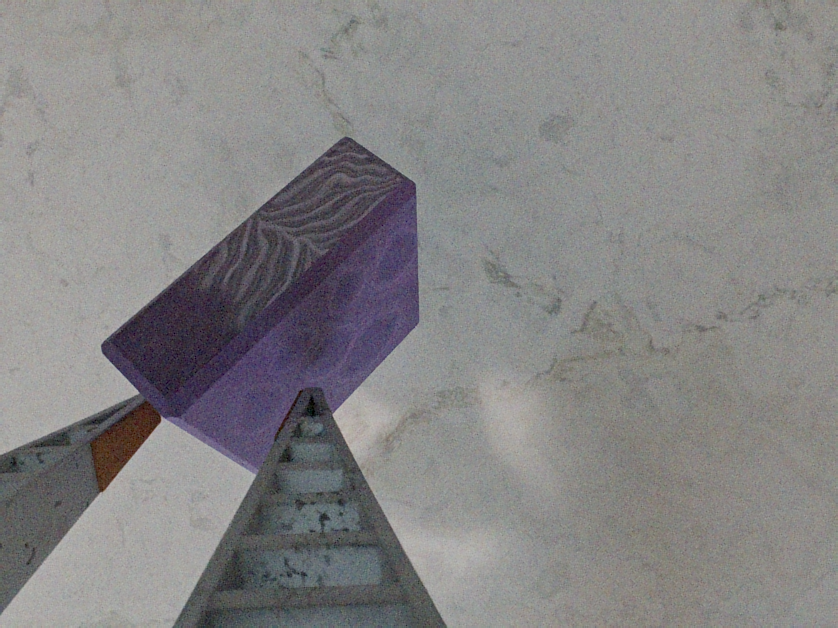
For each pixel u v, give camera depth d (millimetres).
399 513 292
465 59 289
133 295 296
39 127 298
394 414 292
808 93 283
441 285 291
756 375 285
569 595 289
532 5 288
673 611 287
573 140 288
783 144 284
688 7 285
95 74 296
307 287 123
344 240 126
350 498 87
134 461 297
